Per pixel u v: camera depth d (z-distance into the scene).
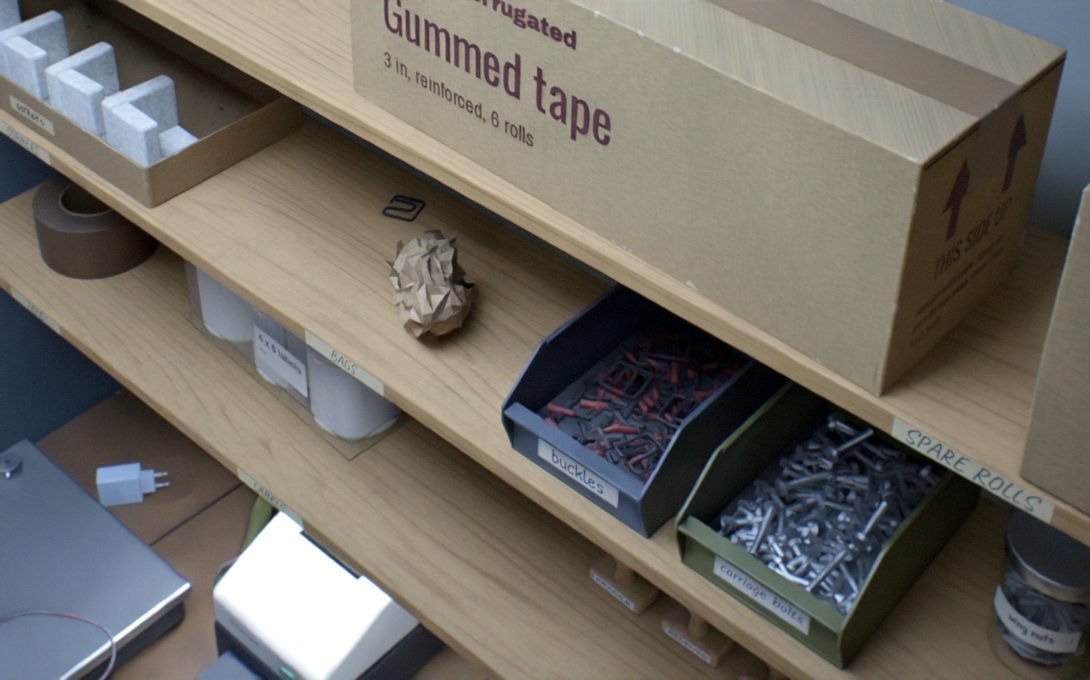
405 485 1.511
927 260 0.863
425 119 1.114
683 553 1.102
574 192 1.022
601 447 1.173
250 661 1.711
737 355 1.271
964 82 0.873
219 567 1.914
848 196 0.849
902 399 0.891
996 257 0.954
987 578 1.102
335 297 1.358
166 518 1.981
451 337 1.315
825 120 0.841
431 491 1.505
